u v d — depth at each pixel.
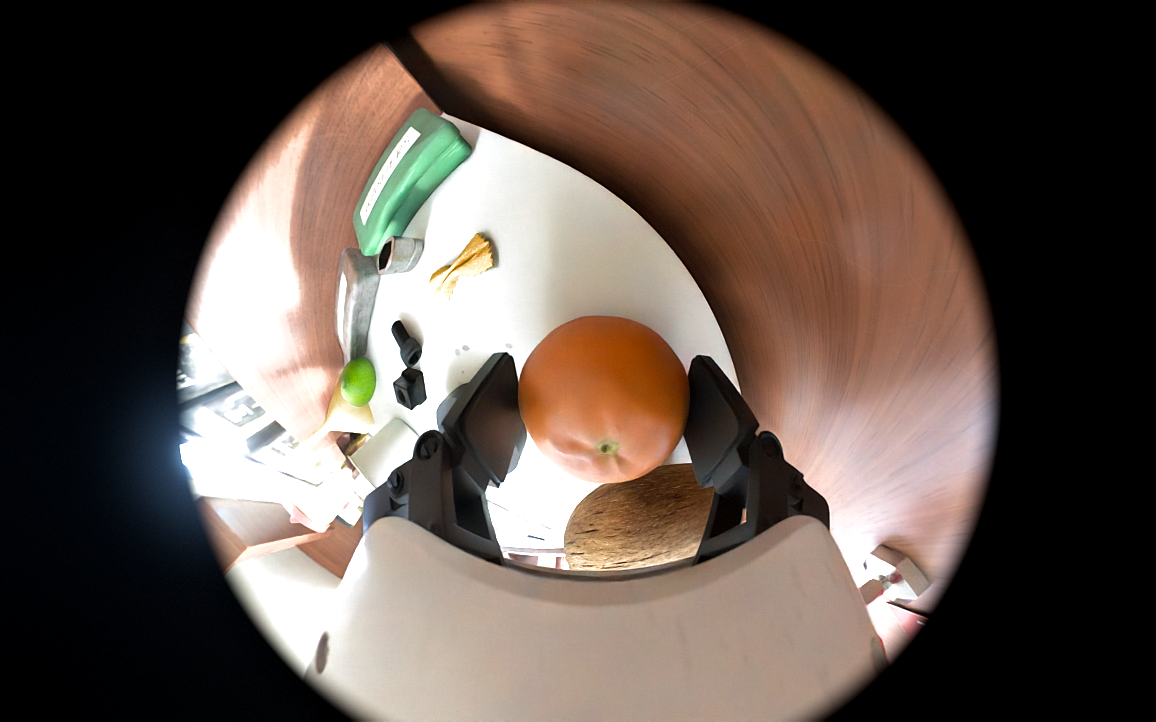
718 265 0.075
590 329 0.053
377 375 0.100
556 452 0.057
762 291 0.052
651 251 0.069
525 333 0.089
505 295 0.080
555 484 0.143
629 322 0.058
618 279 0.077
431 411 0.115
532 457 0.128
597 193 0.052
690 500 0.066
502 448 0.059
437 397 0.108
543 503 0.161
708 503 0.062
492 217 0.056
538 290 0.080
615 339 0.050
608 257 0.072
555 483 0.142
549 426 0.053
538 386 0.053
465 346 0.092
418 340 0.088
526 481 0.143
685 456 0.127
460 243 0.061
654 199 0.062
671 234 0.090
